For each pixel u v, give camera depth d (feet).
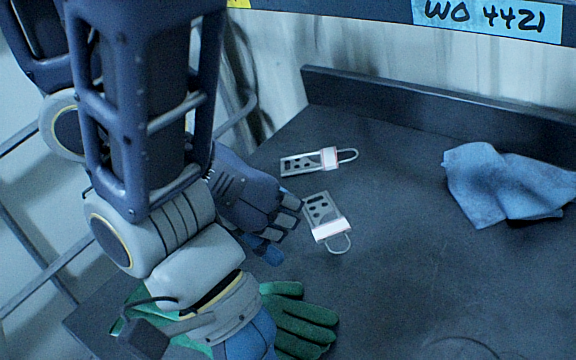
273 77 3.724
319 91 3.145
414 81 2.929
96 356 2.139
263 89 3.919
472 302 1.920
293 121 3.175
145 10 0.656
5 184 2.539
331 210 2.468
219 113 3.548
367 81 2.834
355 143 2.858
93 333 2.241
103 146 1.058
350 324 1.982
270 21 3.381
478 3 1.191
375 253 2.226
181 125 0.959
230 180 1.472
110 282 2.469
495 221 2.171
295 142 2.999
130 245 1.082
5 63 2.363
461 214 2.275
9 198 2.577
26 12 1.069
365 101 2.944
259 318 1.234
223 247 1.197
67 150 1.273
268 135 4.280
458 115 2.568
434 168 2.549
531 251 2.026
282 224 1.582
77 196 2.892
